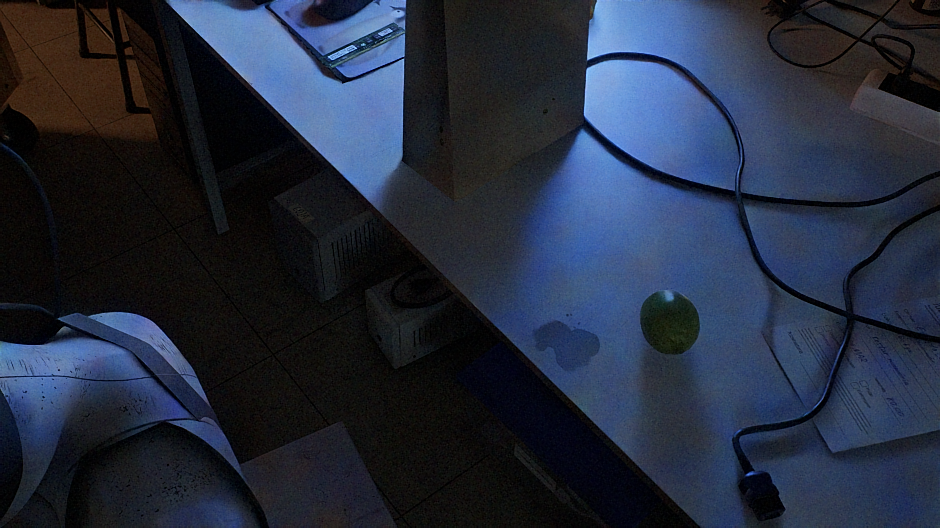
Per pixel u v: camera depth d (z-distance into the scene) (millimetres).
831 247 999
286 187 2174
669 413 847
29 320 1880
